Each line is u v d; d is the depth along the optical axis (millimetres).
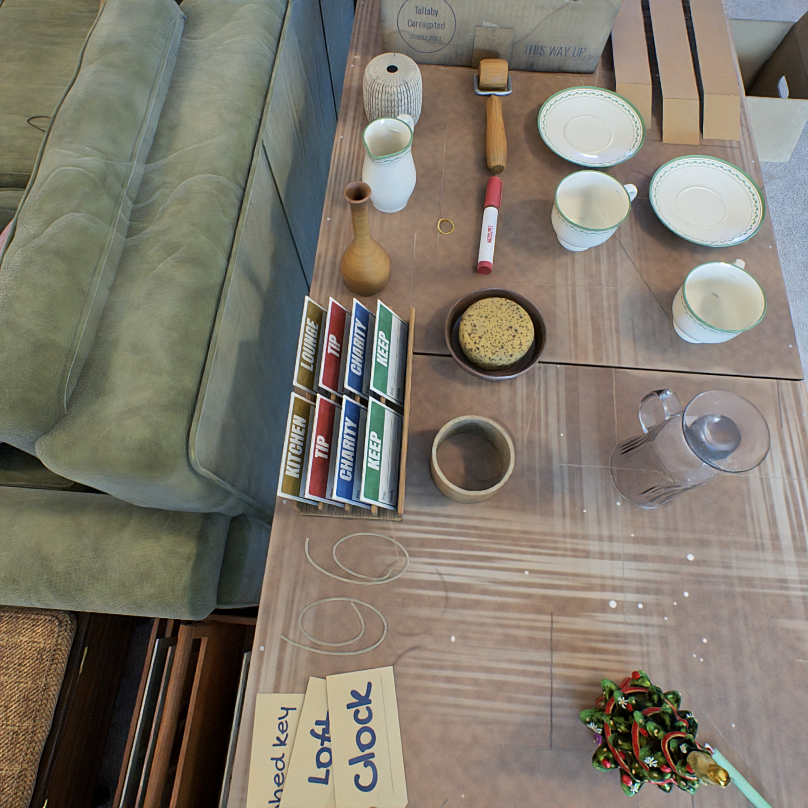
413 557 510
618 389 573
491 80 698
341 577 502
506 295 589
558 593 499
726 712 464
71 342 501
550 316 604
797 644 484
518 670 476
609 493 533
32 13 1219
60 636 859
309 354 534
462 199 663
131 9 629
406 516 524
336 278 622
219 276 576
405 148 568
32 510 657
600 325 600
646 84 734
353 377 521
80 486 851
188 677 905
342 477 485
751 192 646
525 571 506
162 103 638
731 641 485
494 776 447
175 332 533
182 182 597
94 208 540
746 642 484
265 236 701
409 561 509
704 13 762
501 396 569
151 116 617
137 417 499
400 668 476
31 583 630
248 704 466
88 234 527
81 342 512
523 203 661
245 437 681
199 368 540
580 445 550
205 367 540
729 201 653
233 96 648
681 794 443
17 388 466
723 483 536
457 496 504
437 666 477
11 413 468
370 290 598
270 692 469
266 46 694
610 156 673
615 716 407
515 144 695
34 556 628
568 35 689
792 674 475
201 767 901
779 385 575
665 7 767
